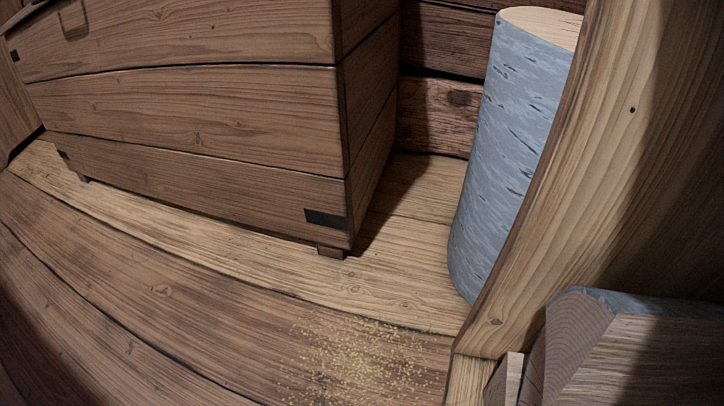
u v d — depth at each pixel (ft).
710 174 0.397
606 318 0.395
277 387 1.276
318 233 1.634
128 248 1.827
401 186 2.274
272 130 1.242
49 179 2.435
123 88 1.303
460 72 1.990
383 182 2.306
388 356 1.403
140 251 1.815
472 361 1.131
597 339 0.401
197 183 1.658
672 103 0.359
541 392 0.604
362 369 1.354
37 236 1.845
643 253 0.574
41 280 1.543
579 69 0.402
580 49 0.397
